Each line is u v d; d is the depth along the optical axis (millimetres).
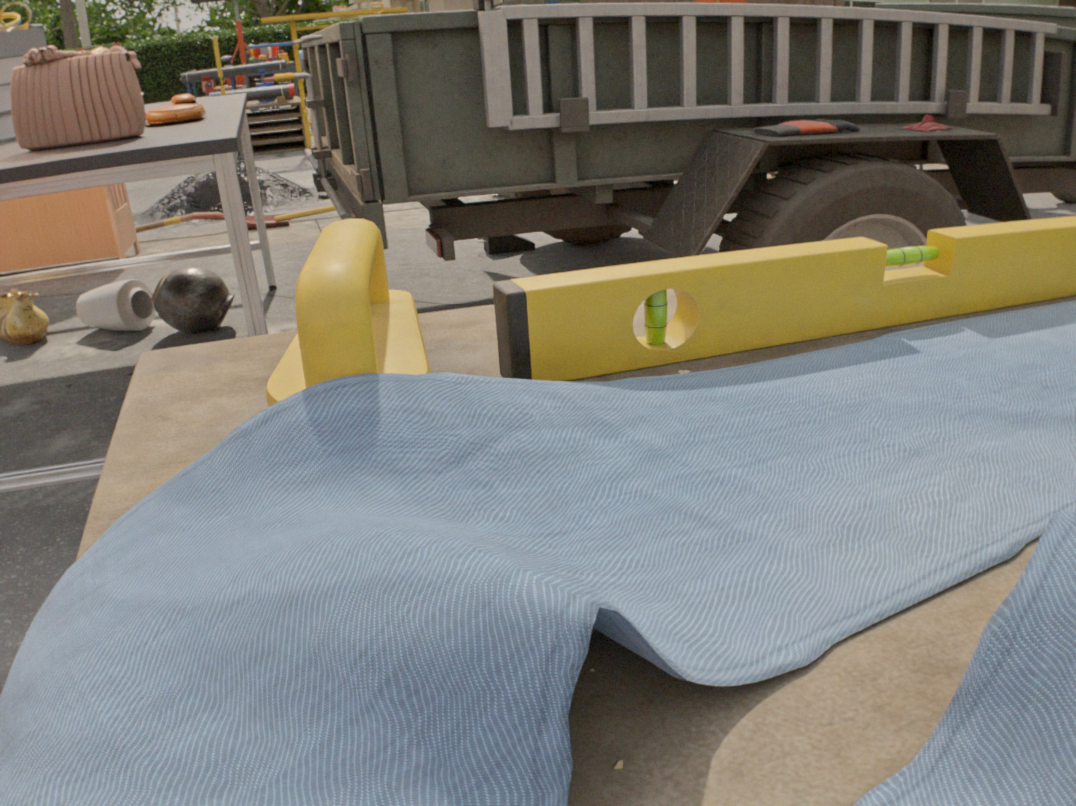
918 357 403
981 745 165
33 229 3613
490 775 171
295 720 189
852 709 200
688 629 225
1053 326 437
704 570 254
